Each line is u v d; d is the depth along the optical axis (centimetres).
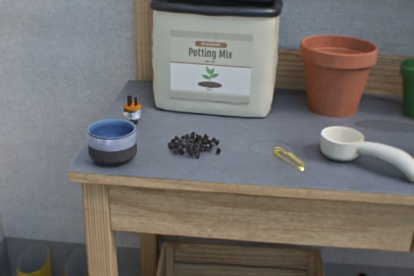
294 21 134.0
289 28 134.8
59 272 171.8
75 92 147.5
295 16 133.5
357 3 130.6
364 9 131.0
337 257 159.1
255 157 101.7
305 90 134.1
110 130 101.6
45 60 144.8
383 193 91.2
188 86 116.6
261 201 97.4
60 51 143.3
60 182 159.0
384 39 133.3
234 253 148.2
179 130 111.8
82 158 100.1
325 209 96.7
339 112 118.6
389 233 97.2
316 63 114.1
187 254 149.5
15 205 163.9
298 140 108.5
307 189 92.4
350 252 158.0
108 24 139.2
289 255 147.3
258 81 113.9
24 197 162.4
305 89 134.7
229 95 115.8
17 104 150.7
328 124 115.8
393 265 158.3
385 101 128.6
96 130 100.0
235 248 147.6
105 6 137.4
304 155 102.7
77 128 151.6
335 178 95.0
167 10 110.9
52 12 139.4
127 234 163.6
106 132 101.4
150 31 133.2
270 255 147.7
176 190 98.3
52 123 151.8
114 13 137.9
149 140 107.4
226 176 95.1
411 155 103.4
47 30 141.5
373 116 120.2
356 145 98.0
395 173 96.9
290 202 96.9
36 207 163.3
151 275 161.9
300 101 127.4
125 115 112.3
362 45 122.2
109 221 102.1
